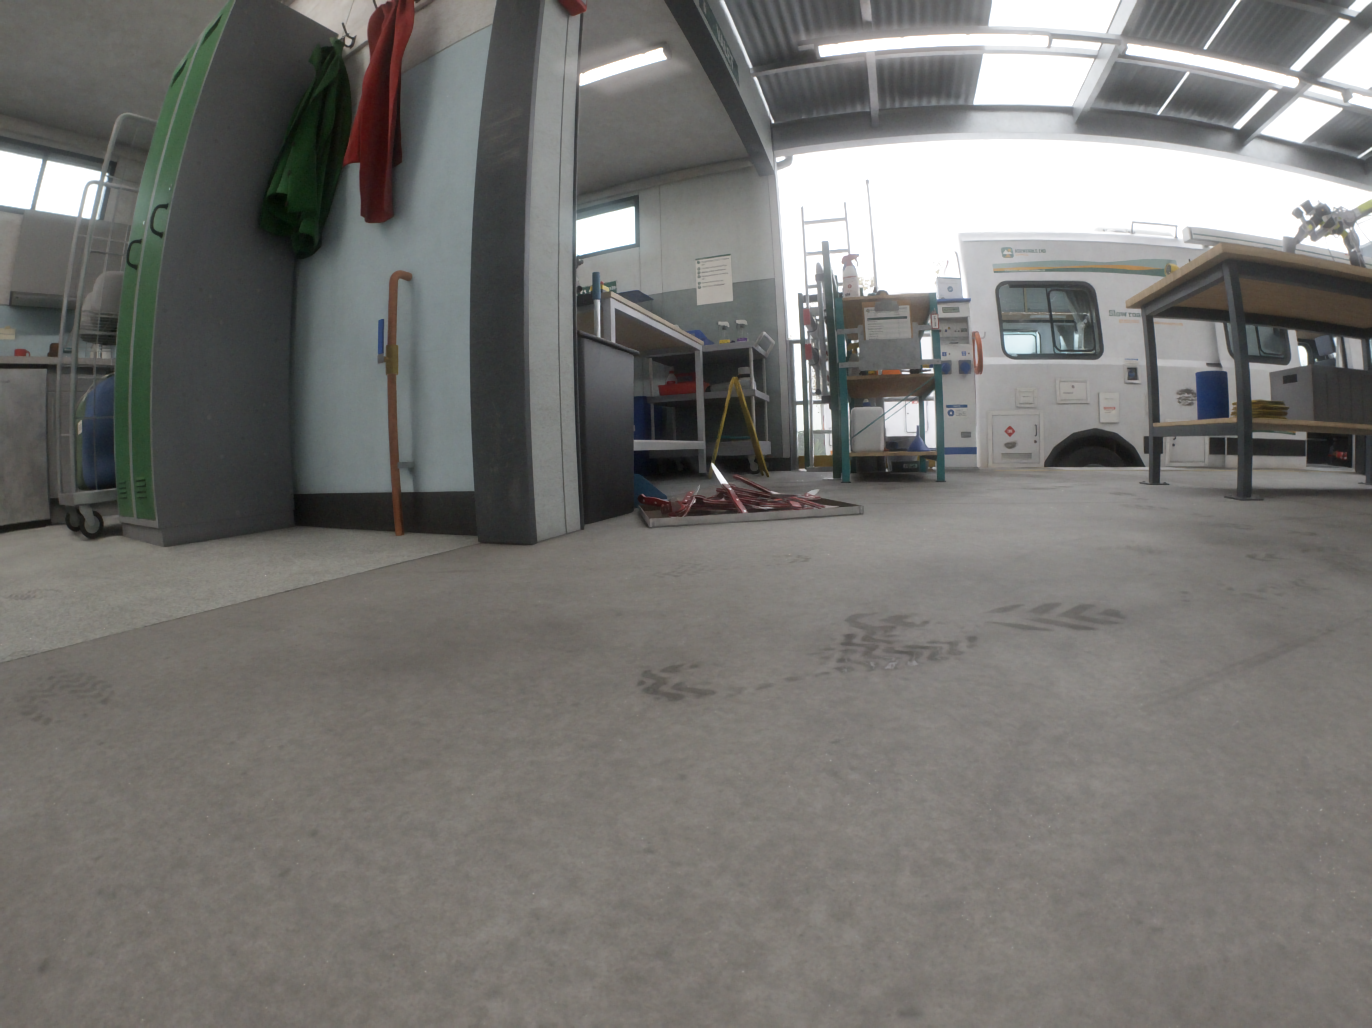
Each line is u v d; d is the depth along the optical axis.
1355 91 1.122
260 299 1.209
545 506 1.037
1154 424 1.691
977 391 3.619
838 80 3.176
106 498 1.140
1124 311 3.187
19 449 1.316
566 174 1.065
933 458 2.569
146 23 1.088
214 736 0.238
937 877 0.161
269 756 0.232
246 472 1.211
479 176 0.952
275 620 0.482
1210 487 1.507
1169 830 0.145
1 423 1.203
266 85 1.040
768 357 3.916
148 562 0.767
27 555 0.751
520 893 0.164
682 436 4.209
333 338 1.264
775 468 3.972
